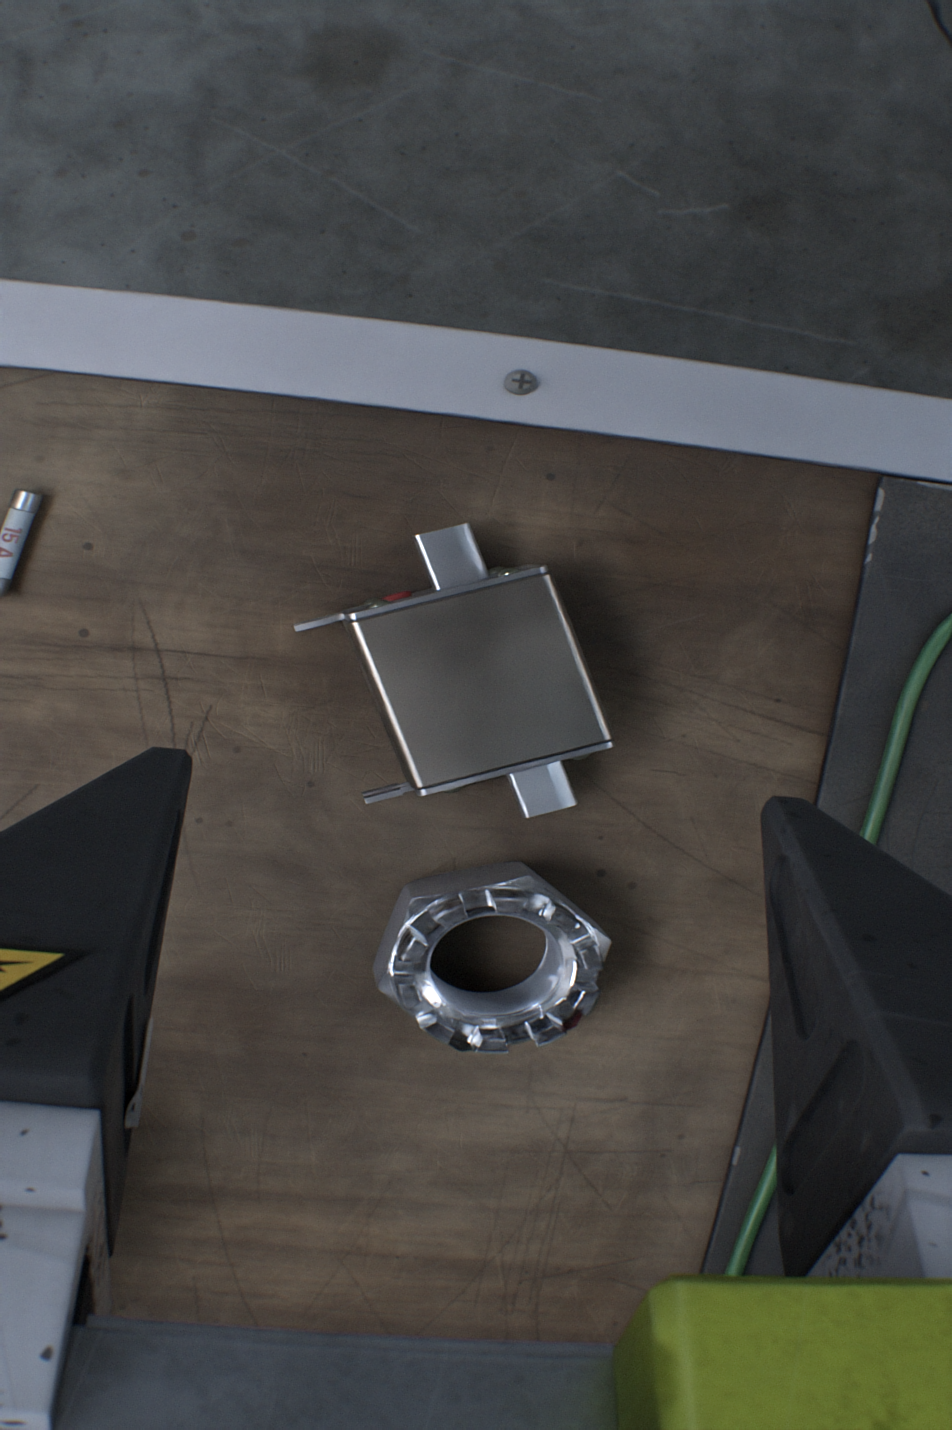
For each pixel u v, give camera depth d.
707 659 0.402
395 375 0.382
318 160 1.243
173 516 0.385
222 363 0.377
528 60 1.249
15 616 0.384
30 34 1.207
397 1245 0.413
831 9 1.266
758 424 0.391
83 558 0.384
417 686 0.366
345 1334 0.122
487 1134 0.411
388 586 0.392
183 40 1.220
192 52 1.222
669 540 0.397
